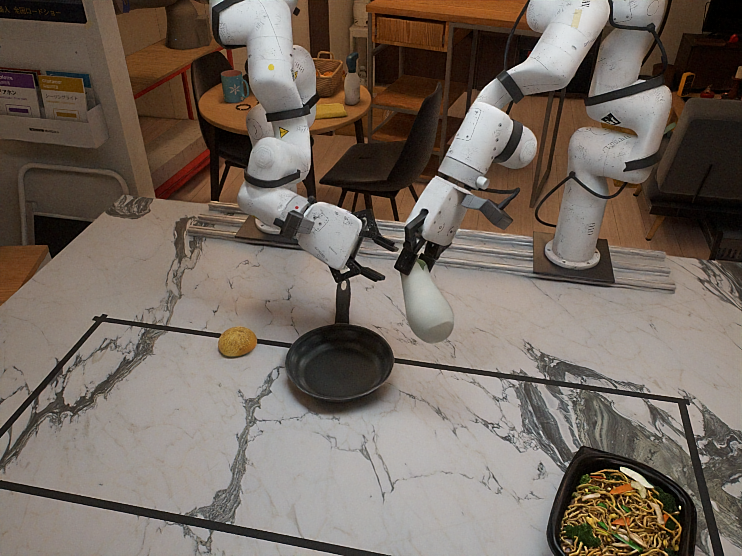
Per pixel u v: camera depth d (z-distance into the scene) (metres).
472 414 1.129
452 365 1.230
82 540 0.928
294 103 1.187
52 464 1.036
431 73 5.158
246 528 0.944
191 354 1.251
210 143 2.942
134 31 4.260
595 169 1.321
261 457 1.050
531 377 1.205
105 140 2.060
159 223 1.656
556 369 1.223
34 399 1.152
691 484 1.013
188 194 3.683
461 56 5.058
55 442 1.073
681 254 3.202
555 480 1.017
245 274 1.472
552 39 1.080
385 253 1.515
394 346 1.273
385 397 1.161
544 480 1.017
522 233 3.357
